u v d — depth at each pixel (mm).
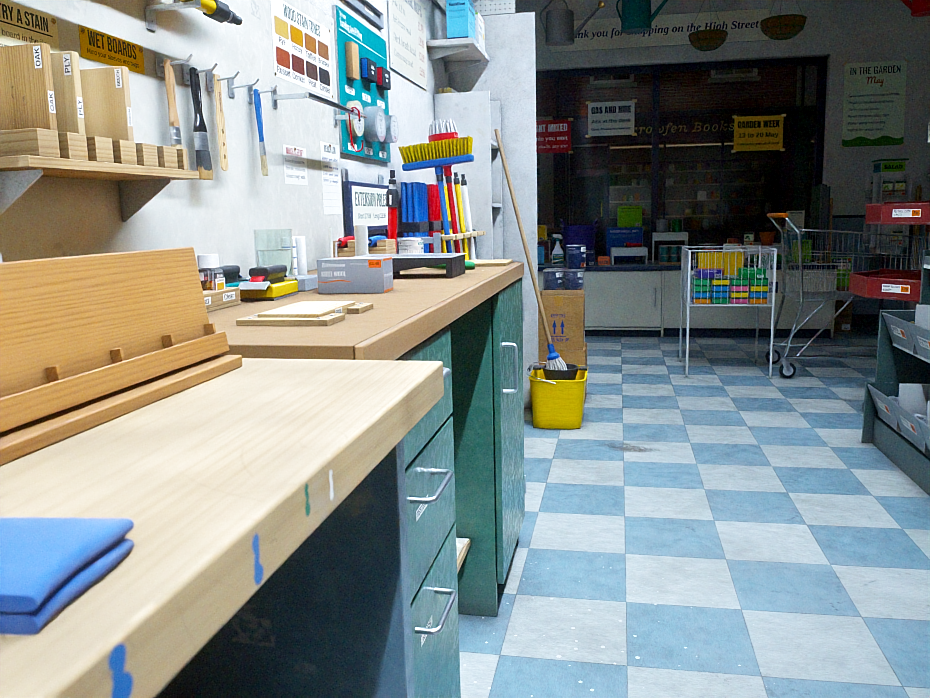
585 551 2344
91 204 1220
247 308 1225
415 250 2219
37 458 455
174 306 677
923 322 2937
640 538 2427
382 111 2609
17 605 254
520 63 3812
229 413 554
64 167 986
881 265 6250
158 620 279
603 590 2096
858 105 6348
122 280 611
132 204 1289
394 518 734
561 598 2059
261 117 1751
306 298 1358
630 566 2235
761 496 2753
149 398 584
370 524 740
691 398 4231
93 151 1056
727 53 6481
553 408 3667
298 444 473
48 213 1126
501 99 3860
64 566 273
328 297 1366
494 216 3944
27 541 290
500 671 1732
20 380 495
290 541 393
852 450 3245
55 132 976
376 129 2547
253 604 783
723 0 6414
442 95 3565
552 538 2445
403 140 3084
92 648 248
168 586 290
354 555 750
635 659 1764
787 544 2349
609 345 5992
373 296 1364
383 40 2766
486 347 1852
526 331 4040
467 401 1884
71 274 554
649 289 6269
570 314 4104
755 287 4637
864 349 5561
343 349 843
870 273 3982
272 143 1866
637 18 5707
